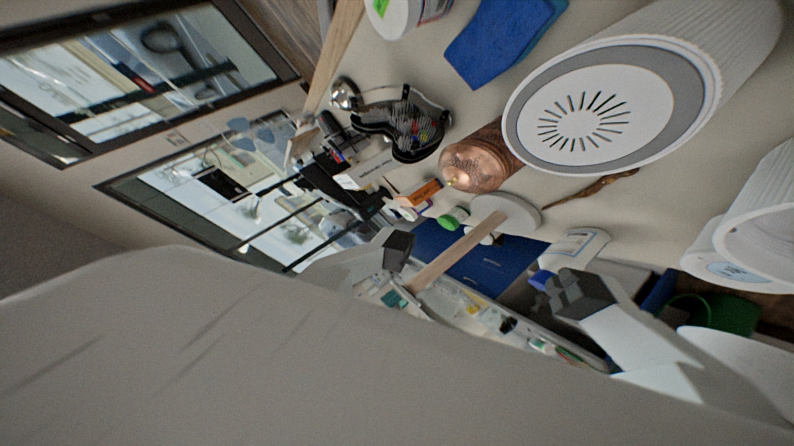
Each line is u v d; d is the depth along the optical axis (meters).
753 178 0.149
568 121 0.145
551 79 0.132
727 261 0.172
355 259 0.071
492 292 1.414
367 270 0.081
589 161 0.157
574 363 1.153
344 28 0.339
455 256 0.391
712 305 1.110
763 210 0.117
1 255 1.253
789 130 0.151
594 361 0.892
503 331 1.184
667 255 0.289
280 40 1.981
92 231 1.846
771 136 0.158
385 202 1.037
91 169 1.755
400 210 0.662
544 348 1.101
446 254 0.395
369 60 0.359
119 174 1.835
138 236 1.991
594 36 0.121
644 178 0.234
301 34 1.708
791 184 0.117
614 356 0.063
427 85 0.323
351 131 0.558
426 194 0.517
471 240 0.405
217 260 0.056
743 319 1.025
